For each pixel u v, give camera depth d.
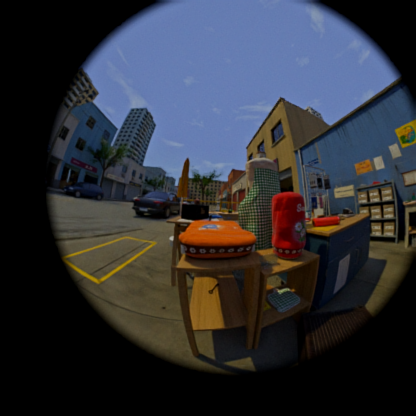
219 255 0.384
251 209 0.794
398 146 0.871
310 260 0.425
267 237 0.747
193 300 0.427
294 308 0.356
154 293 0.545
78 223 0.947
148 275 0.749
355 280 0.530
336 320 0.200
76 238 0.560
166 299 0.528
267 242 0.737
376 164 1.424
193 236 0.397
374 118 1.317
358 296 0.337
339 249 0.498
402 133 0.727
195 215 1.031
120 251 0.954
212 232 0.495
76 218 1.065
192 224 0.686
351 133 2.016
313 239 0.602
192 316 0.308
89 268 0.354
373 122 1.366
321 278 0.448
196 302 0.416
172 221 0.855
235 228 0.649
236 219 2.242
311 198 1.293
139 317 0.259
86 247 0.578
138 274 0.698
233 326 0.279
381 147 1.273
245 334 0.324
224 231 0.533
